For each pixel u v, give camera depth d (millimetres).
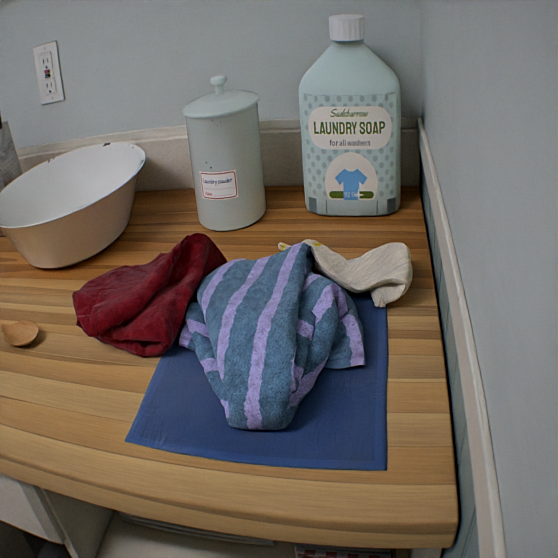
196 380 554
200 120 748
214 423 502
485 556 266
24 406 534
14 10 890
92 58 919
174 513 443
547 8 188
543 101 210
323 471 444
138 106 950
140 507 451
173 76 912
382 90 726
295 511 413
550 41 191
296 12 822
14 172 914
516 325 268
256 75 886
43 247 729
